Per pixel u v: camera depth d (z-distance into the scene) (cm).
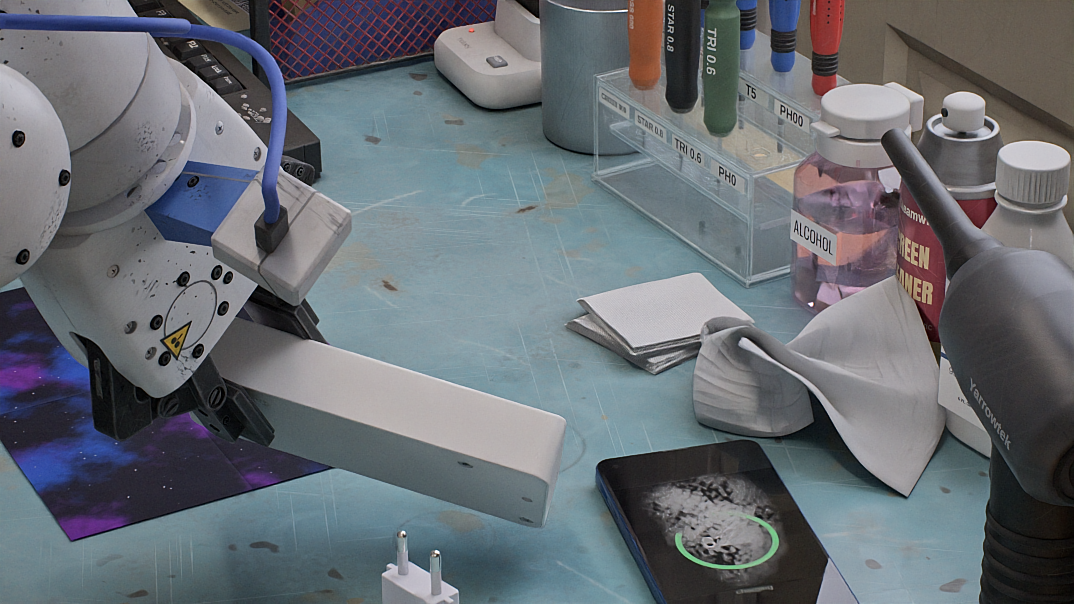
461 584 109.4
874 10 173.7
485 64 152.9
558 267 134.9
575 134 146.6
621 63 144.2
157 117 91.0
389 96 154.8
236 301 100.6
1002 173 112.8
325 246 90.5
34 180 79.1
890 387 118.8
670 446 119.0
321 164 143.8
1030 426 92.8
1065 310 94.7
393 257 136.2
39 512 114.8
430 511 114.4
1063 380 92.6
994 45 162.7
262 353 105.9
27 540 112.8
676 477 114.7
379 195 142.8
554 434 105.2
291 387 105.4
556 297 132.0
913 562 110.4
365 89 155.7
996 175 113.4
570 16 143.4
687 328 126.3
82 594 109.1
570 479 116.6
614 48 143.7
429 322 129.8
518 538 112.4
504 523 113.5
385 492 115.9
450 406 105.4
